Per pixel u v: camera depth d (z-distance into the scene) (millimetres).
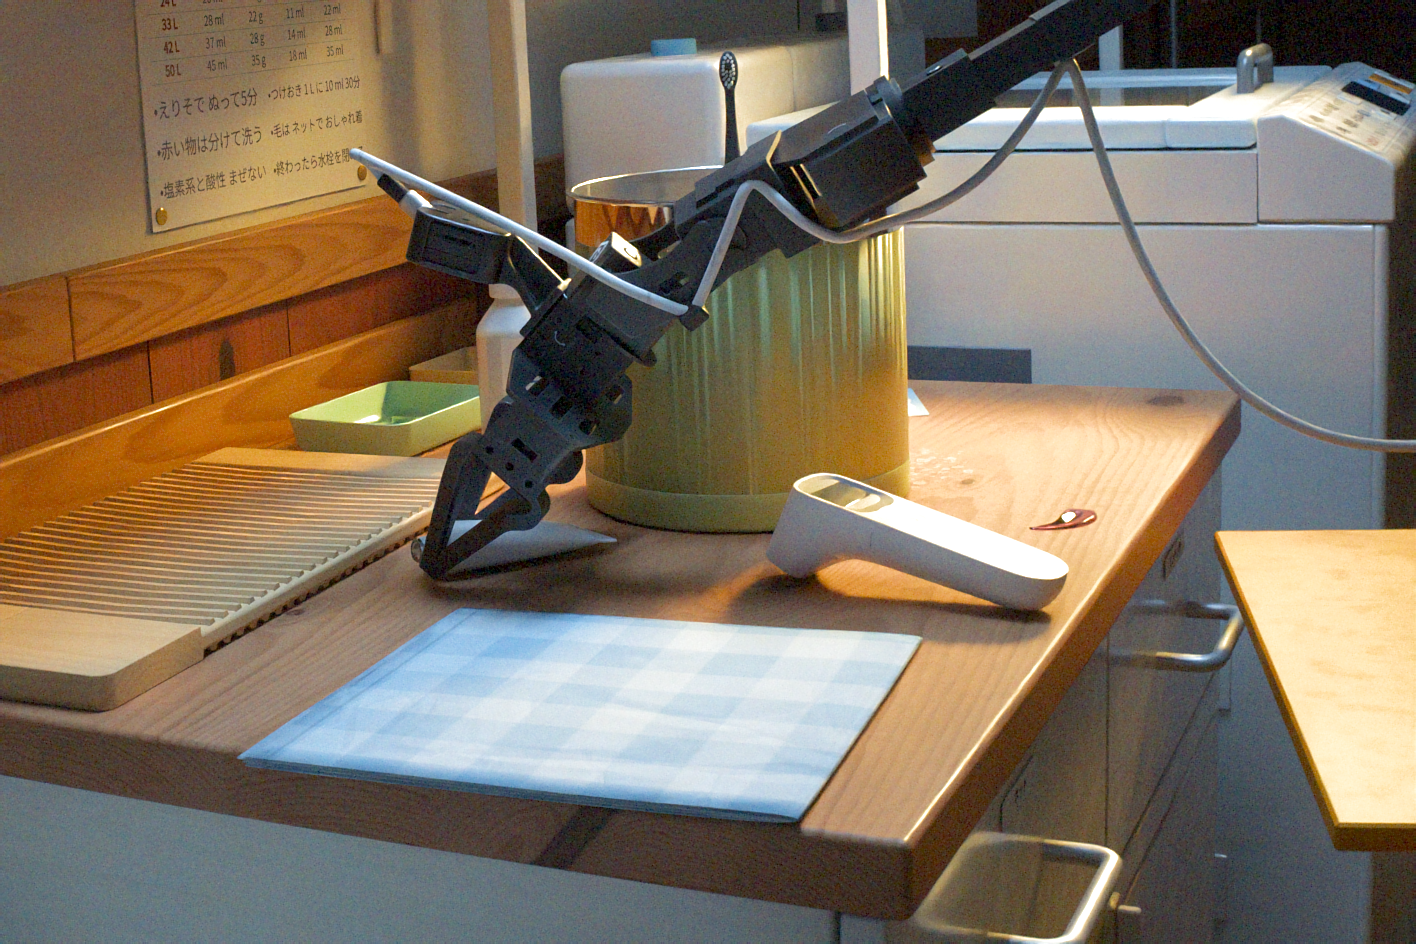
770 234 969
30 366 1179
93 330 1227
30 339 1178
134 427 1254
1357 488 1392
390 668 913
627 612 980
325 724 846
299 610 1018
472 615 983
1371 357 1375
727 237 966
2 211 1183
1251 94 1579
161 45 1305
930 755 777
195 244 1316
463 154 1650
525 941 792
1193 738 1290
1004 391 1400
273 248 1389
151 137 1298
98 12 1253
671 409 1102
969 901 817
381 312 1531
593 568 1056
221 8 1359
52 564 1077
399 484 1193
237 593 1003
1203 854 1348
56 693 898
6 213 1186
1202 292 1424
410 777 785
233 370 1369
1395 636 993
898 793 744
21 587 1030
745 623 951
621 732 815
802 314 1081
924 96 953
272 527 1121
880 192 945
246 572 1039
